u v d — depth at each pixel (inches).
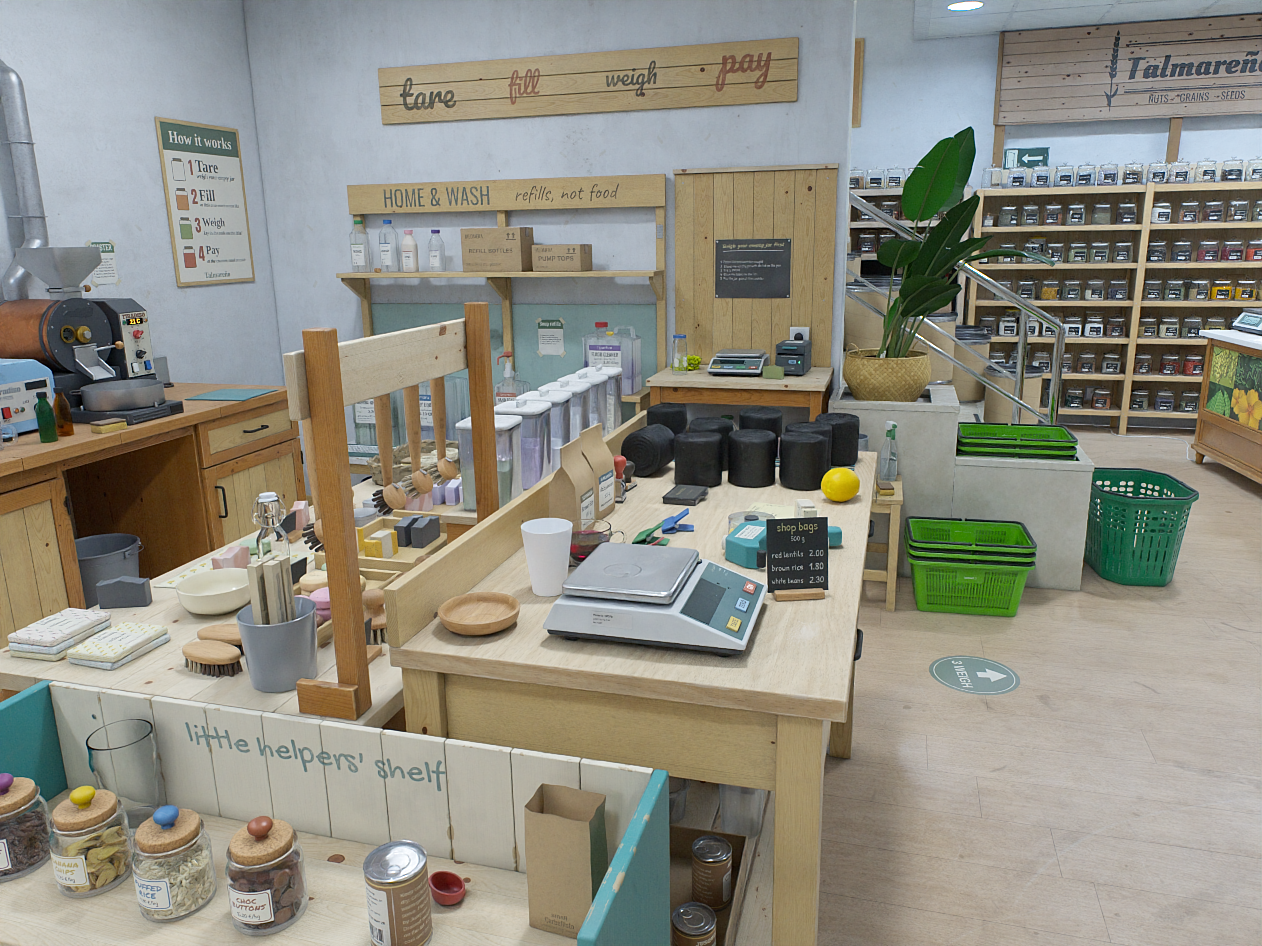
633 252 168.77
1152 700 114.21
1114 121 254.38
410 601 53.06
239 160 179.27
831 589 59.70
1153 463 228.64
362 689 52.54
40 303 128.71
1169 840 88.10
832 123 154.20
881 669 123.52
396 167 177.68
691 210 163.44
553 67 164.08
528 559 59.00
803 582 58.46
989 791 96.28
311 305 190.10
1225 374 214.14
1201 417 224.59
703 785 82.78
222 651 57.62
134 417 126.33
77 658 59.31
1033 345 272.58
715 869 66.22
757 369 153.14
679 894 68.92
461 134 172.51
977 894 81.39
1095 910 79.23
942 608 141.16
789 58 153.05
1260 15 235.89
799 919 50.07
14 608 109.37
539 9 163.08
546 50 164.45
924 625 137.07
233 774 53.05
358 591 51.62
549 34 163.64
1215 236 253.19
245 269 182.57
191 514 140.25
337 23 174.07
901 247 139.72
